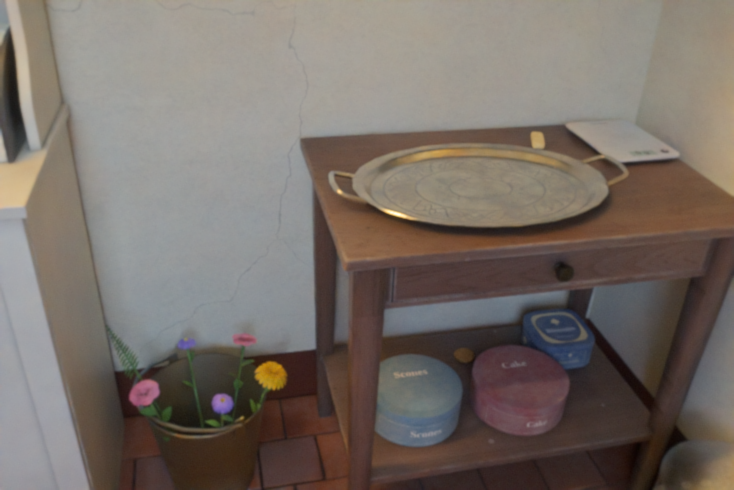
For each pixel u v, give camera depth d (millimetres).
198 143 1521
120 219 1571
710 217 1272
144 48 1396
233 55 1442
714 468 1264
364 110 1567
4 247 1050
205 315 1751
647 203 1312
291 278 1751
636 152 1480
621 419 1604
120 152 1493
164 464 1725
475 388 1588
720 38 1422
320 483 1693
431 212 1241
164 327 1742
